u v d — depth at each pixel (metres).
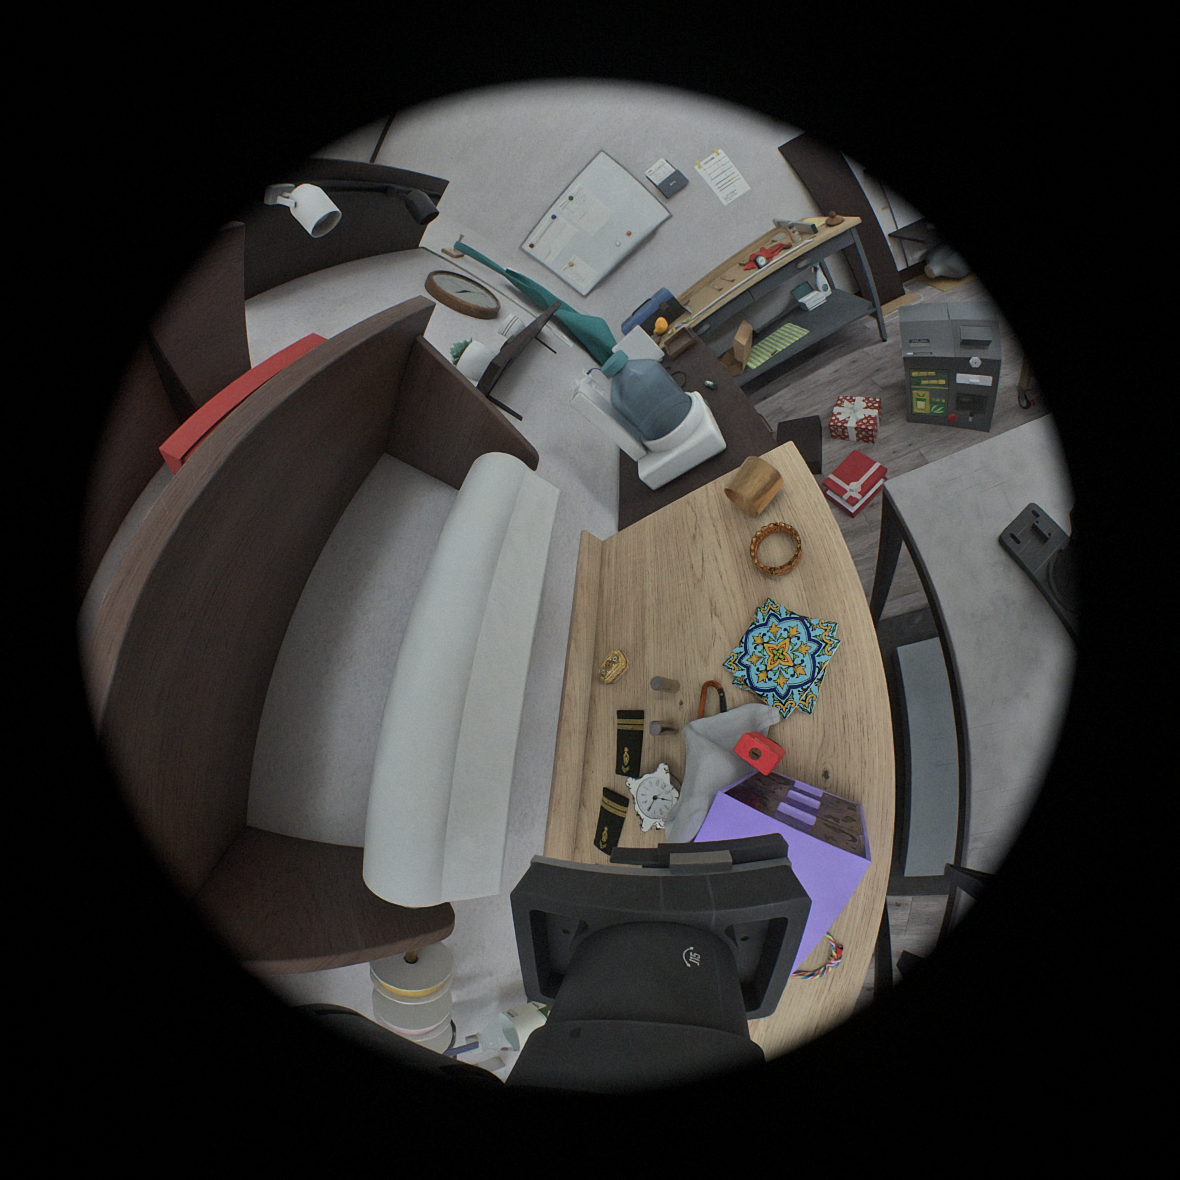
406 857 0.138
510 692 0.252
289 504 0.157
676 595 0.431
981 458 0.108
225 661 0.109
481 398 0.295
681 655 0.383
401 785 0.164
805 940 0.059
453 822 0.174
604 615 0.553
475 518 0.283
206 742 0.080
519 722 0.248
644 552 0.527
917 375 0.435
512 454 0.373
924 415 0.531
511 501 0.317
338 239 0.238
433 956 0.121
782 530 0.310
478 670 0.238
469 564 0.260
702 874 0.062
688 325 1.033
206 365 0.108
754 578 0.332
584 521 0.658
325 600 0.271
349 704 0.259
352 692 0.266
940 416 0.466
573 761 0.430
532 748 0.406
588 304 1.363
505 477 0.320
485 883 0.165
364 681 0.281
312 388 0.113
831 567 0.250
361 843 0.201
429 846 0.152
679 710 0.350
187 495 0.053
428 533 0.395
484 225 0.846
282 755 0.183
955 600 0.135
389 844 0.139
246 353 0.164
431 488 0.416
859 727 0.174
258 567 0.138
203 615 0.080
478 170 0.507
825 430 0.996
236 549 0.103
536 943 0.053
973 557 0.121
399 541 0.360
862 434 0.788
